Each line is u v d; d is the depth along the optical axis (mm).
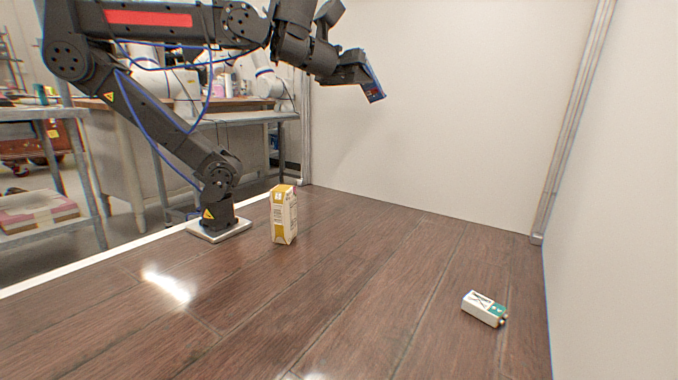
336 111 747
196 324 340
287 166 3933
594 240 265
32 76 5100
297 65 489
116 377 276
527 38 500
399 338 329
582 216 322
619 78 312
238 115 2142
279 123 2826
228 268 447
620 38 348
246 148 2828
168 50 4440
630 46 301
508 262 486
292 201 501
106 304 367
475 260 489
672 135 175
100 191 2239
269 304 375
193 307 366
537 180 549
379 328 342
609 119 311
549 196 532
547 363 304
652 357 142
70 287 395
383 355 307
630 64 286
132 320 343
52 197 1759
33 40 5021
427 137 639
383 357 305
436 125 622
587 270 264
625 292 185
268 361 297
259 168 3012
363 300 387
